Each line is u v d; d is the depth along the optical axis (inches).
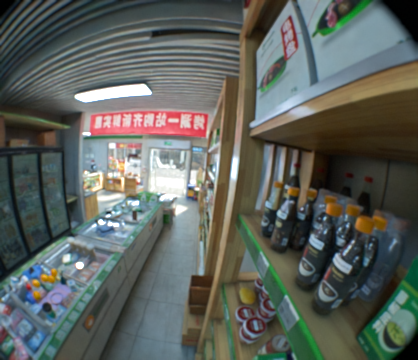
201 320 42.76
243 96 20.20
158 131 109.99
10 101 34.47
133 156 263.39
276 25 9.37
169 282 82.50
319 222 10.24
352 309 4.65
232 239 24.99
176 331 50.01
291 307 6.87
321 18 3.53
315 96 6.72
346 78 3.86
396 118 2.59
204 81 58.78
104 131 109.50
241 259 25.93
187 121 108.28
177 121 108.31
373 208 11.80
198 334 40.54
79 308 26.75
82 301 29.57
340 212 6.68
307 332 4.58
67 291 30.28
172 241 131.00
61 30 16.59
